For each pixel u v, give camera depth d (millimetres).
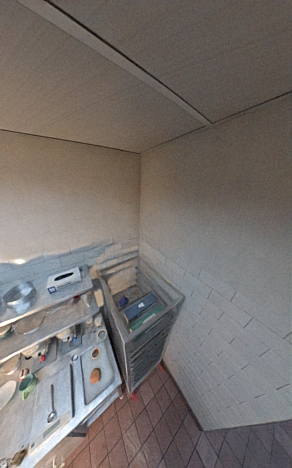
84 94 312
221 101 321
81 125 485
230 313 550
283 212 341
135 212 1145
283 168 322
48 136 581
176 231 792
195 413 965
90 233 954
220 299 587
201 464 817
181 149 623
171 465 815
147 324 609
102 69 240
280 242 359
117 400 1131
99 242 1032
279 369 404
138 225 1227
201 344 760
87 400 706
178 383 1143
